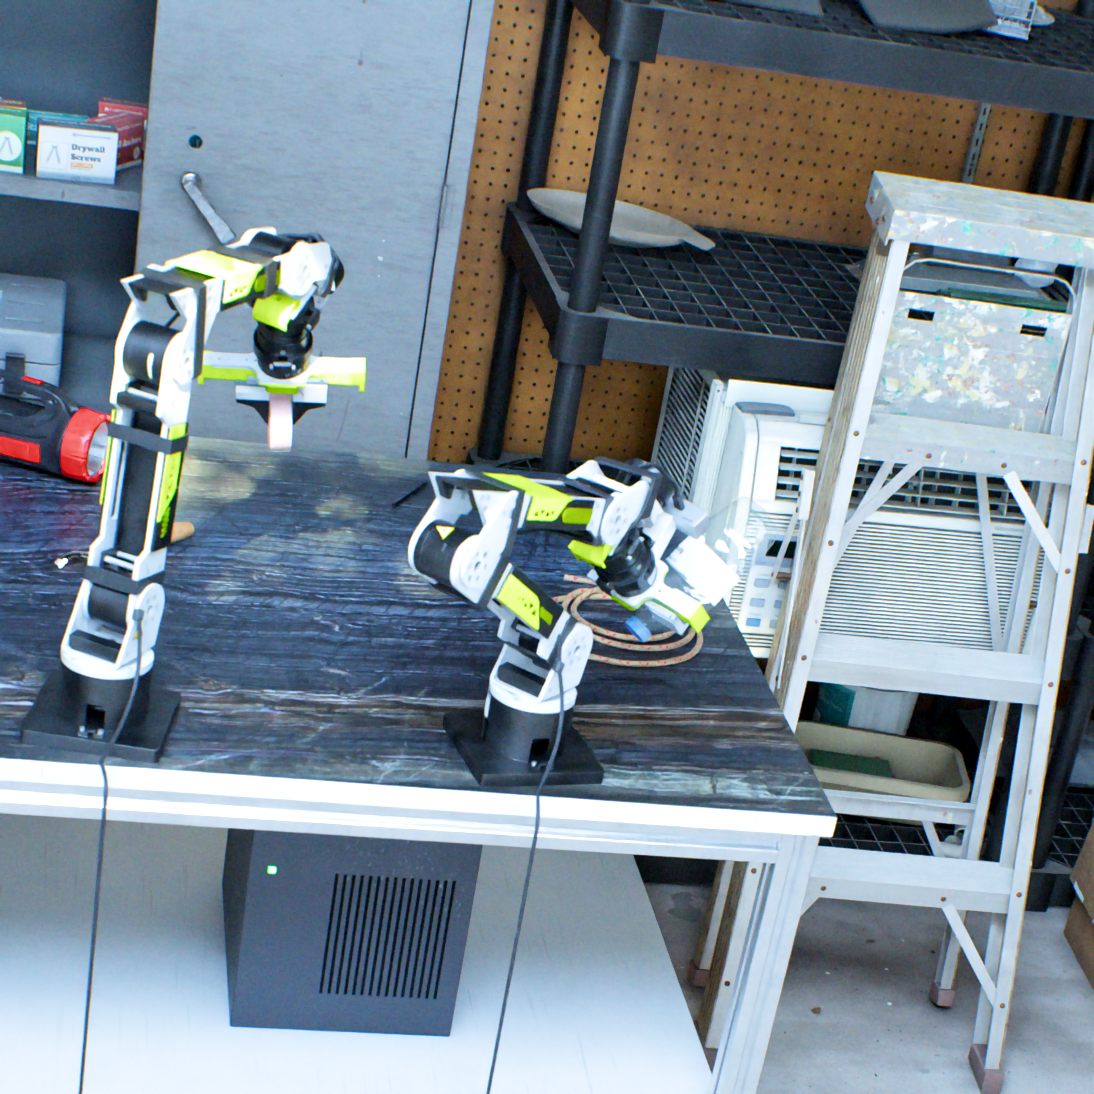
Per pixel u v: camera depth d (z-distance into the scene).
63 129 3.247
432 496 3.171
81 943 2.904
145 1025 2.772
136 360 2.270
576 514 2.353
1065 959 3.769
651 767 2.556
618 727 2.631
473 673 2.692
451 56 3.216
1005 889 3.302
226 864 3.032
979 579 3.347
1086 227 3.035
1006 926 3.307
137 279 2.257
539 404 3.960
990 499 3.311
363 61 3.200
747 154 3.810
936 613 3.361
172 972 2.881
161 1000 2.824
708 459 3.317
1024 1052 3.496
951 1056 3.452
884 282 3.006
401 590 2.869
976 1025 3.417
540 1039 2.889
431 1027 2.847
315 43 3.177
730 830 2.524
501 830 2.482
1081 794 4.157
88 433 2.943
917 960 3.685
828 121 3.806
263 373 2.587
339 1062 2.773
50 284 3.612
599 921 3.167
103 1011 2.783
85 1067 2.678
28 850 3.078
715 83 3.745
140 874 3.072
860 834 3.914
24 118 3.238
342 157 3.259
